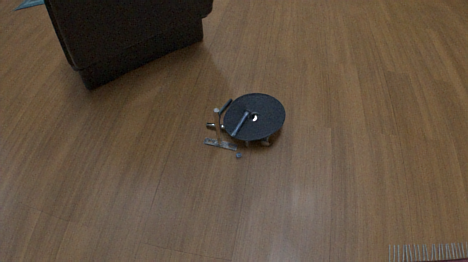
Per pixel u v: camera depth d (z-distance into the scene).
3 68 1.046
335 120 0.789
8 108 0.873
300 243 0.583
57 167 0.713
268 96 0.843
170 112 0.824
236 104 0.801
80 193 0.664
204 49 1.003
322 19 1.122
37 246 0.566
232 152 0.734
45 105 0.869
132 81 0.915
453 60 0.973
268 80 0.894
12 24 1.341
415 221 0.590
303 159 0.715
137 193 0.667
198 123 0.796
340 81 0.886
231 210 0.638
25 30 1.253
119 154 0.738
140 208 0.642
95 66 0.839
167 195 0.663
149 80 0.914
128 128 0.792
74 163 0.721
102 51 0.748
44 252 0.558
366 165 0.695
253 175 0.692
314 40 1.026
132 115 0.822
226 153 0.733
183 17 0.829
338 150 0.727
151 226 0.615
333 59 0.955
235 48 1.001
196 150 0.741
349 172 0.685
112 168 0.711
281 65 0.937
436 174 0.663
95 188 0.674
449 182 0.644
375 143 0.735
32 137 0.782
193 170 0.705
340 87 0.869
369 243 0.570
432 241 0.552
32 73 0.993
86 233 0.598
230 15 1.147
